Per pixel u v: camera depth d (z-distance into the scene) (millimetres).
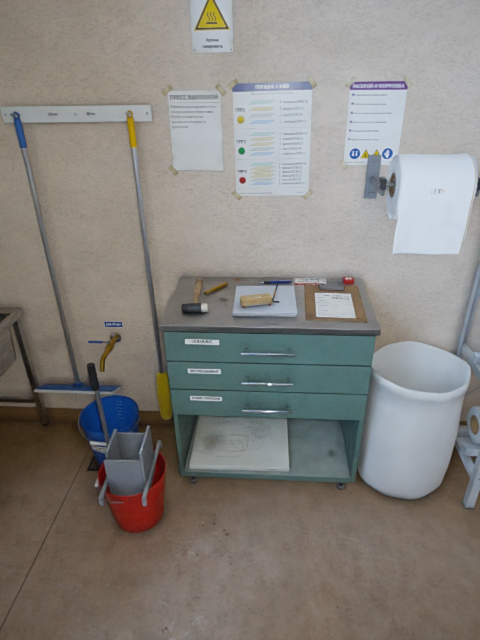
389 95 1714
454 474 2226
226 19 1632
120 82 1754
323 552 1882
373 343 1707
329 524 1996
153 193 1951
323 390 1826
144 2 1626
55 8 1653
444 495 2120
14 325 2256
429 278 2051
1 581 1796
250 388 1845
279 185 1899
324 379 1800
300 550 1891
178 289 1998
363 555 1868
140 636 1615
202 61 1702
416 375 2183
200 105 1773
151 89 1759
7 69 1759
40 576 1811
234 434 2298
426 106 1724
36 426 2569
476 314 2120
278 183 1895
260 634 1615
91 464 2313
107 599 1729
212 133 1819
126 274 2142
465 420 2418
